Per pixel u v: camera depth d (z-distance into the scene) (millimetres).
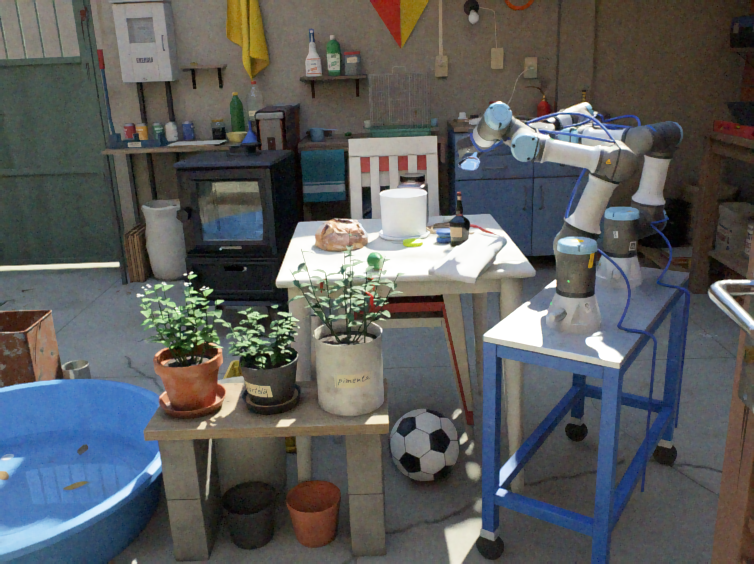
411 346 3194
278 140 3607
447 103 4305
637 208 1978
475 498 2094
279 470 2123
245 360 1744
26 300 4041
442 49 4199
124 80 4118
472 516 2015
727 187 4198
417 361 3037
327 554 1883
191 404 1776
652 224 1955
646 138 1828
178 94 4302
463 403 2378
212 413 1797
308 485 1992
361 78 4110
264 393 1761
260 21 4110
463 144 1847
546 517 1697
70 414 2463
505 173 3988
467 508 2051
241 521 1868
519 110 4315
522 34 4183
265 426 1723
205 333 1763
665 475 2168
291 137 3793
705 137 3502
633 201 1993
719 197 4044
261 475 2064
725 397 2625
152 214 4146
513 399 2025
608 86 4268
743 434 782
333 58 4129
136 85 4288
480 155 1942
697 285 3685
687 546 1860
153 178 4387
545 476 2187
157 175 4448
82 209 4533
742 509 788
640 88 4270
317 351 1752
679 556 1824
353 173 2610
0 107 4335
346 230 2139
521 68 4240
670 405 2148
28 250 4611
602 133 1937
